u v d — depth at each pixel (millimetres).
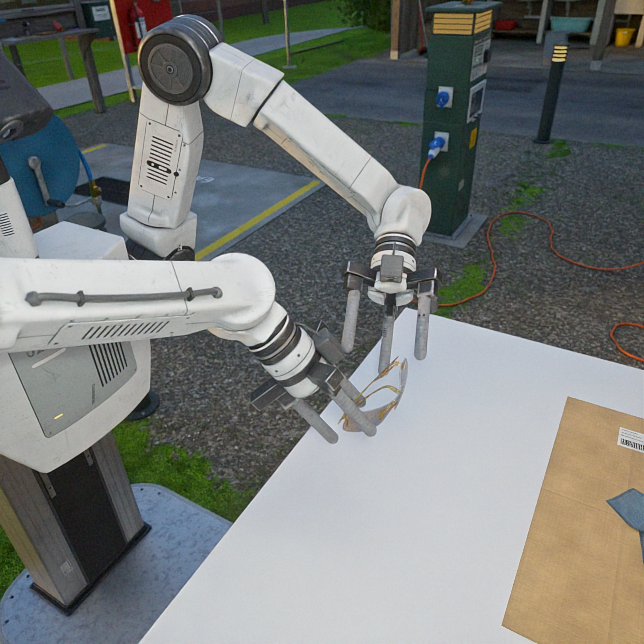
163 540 1392
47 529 1128
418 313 759
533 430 1040
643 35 9082
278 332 700
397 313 2698
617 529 855
